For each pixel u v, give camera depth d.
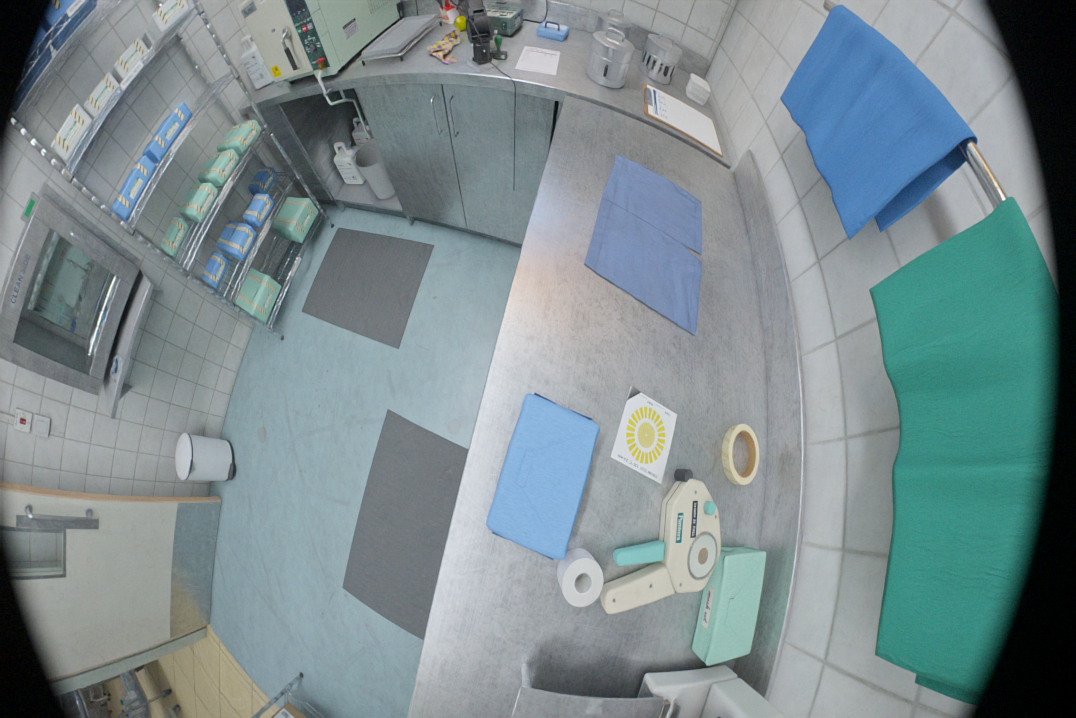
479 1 0.546
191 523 0.724
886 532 0.105
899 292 0.114
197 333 0.894
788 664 0.168
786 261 0.405
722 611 0.256
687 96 0.731
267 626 0.811
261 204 0.975
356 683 0.805
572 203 0.513
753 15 0.421
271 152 1.151
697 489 0.327
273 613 0.847
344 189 1.531
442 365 1.331
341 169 1.414
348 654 0.855
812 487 0.258
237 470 1.068
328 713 0.704
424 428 1.234
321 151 1.254
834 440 0.236
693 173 0.580
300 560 0.979
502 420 0.389
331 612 0.917
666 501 0.343
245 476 1.066
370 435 1.211
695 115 0.681
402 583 1.009
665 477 0.367
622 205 0.516
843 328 0.246
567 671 0.278
